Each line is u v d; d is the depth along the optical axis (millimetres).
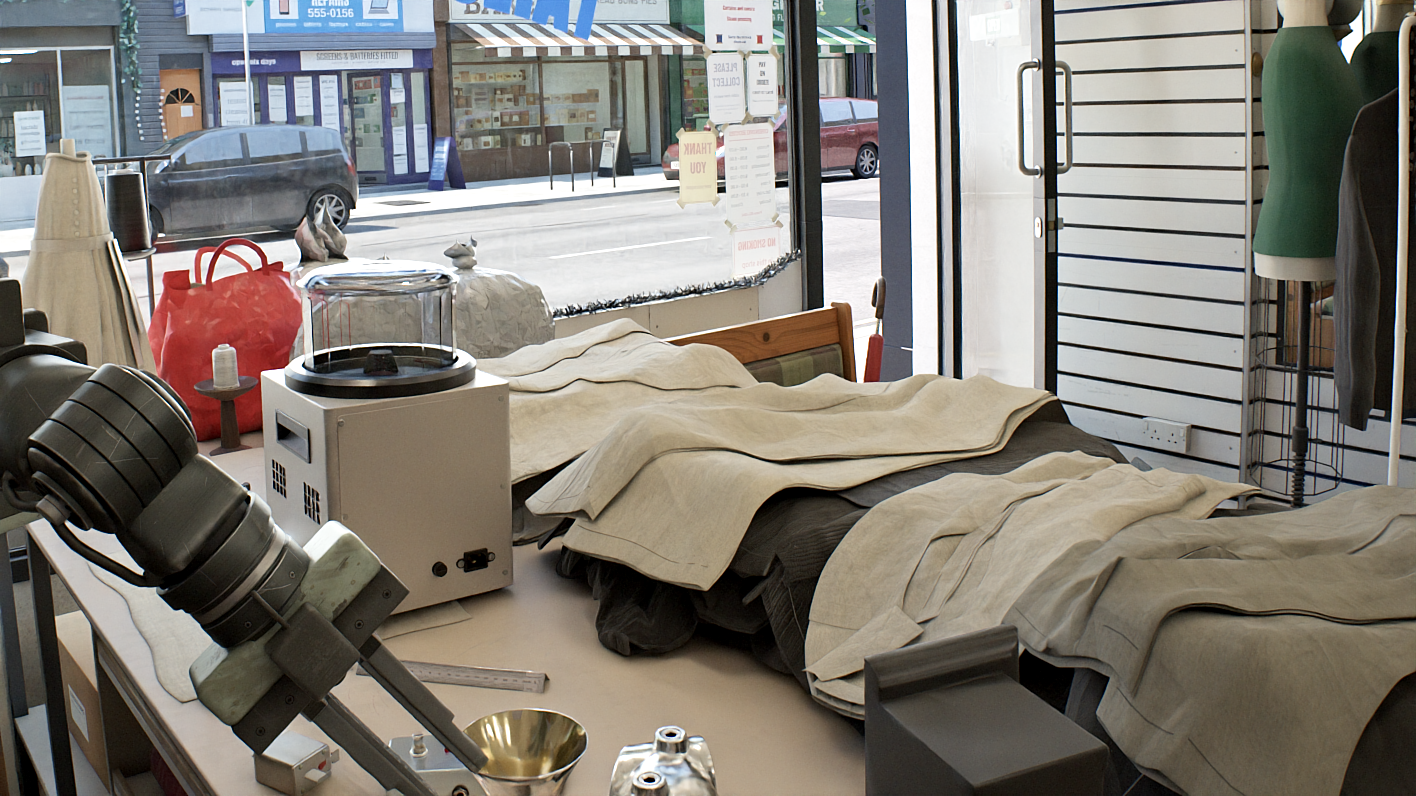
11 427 588
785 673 1125
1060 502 1028
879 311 3348
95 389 567
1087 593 789
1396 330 2331
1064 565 881
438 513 1319
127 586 1426
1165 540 873
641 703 1103
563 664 1191
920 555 1061
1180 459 3556
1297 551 876
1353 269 2435
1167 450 3591
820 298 3766
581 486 1361
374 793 966
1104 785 745
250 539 574
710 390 1764
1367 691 681
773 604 1128
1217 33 3377
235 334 2220
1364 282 2426
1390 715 710
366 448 1269
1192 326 3499
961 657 690
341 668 572
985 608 940
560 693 1130
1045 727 628
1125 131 3639
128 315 2074
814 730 1035
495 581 1365
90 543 1583
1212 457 3468
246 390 2074
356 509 1266
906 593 1033
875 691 679
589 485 1324
